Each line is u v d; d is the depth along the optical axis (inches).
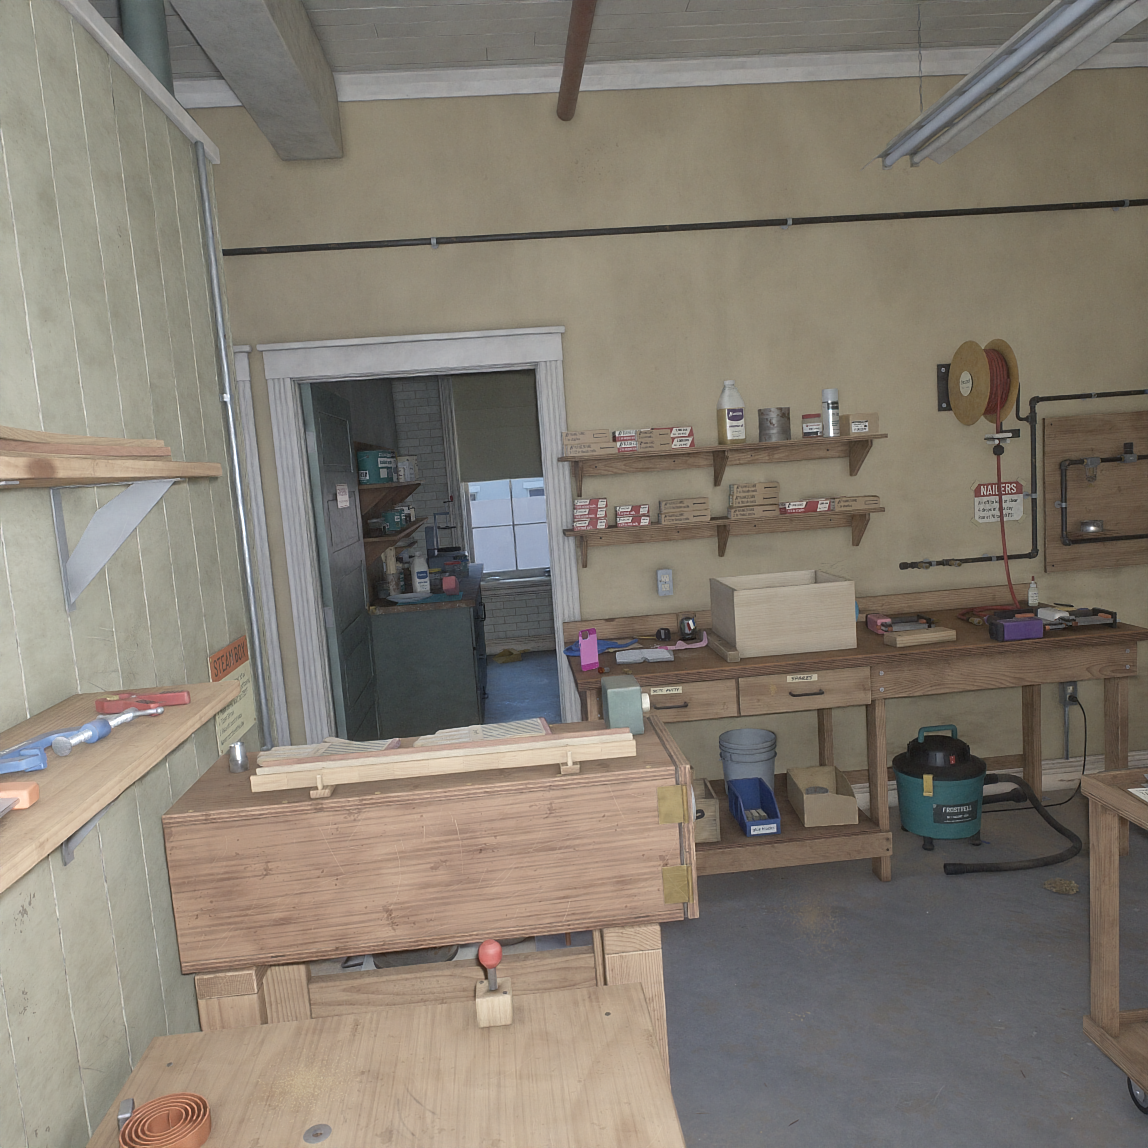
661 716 128.45
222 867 54.44
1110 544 161.66
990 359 145.28
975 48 148.44
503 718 240.92
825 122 150.39
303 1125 44.69
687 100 148.27
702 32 136.96
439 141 145.95
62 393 50.94
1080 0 93.56
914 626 140.41
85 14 56.64
